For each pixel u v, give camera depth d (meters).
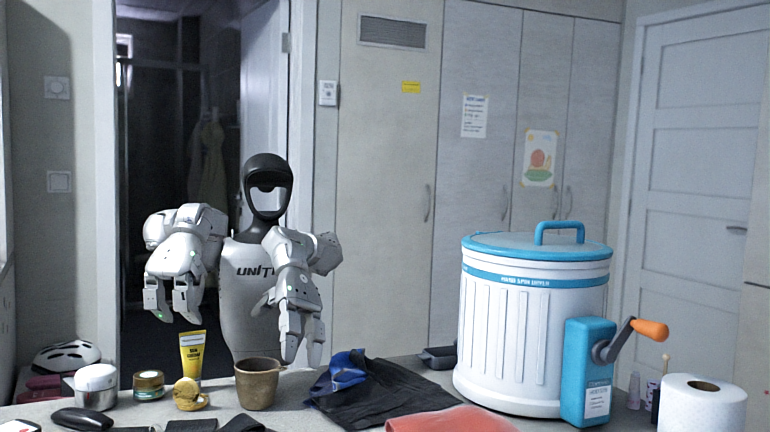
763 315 2.344
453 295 3.304
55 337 2.512
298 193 2.857
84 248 2.518
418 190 3.139
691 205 3.214
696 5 3.160
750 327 2.390
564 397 1.022
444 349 1.320
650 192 3.439
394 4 2.966
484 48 3.207
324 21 2.830
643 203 3.482
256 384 1.018
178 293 1.012
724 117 3.048
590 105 3.549
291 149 2.882
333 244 1.280
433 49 3.082
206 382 1.148
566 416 1.018
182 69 4.931
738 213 2.990
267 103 3.082
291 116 2.865
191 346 1.093
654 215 3.435
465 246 1.107
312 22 2.791
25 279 2.444
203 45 5.214
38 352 2.368
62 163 2.450
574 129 3.521
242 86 3.522
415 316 3.218
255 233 1.421
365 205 3.024
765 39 2.883
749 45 2.950
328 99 2.849
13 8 2.326
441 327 3.295
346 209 2.984
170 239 1.054
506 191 3.351
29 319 2.466
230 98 4.330
